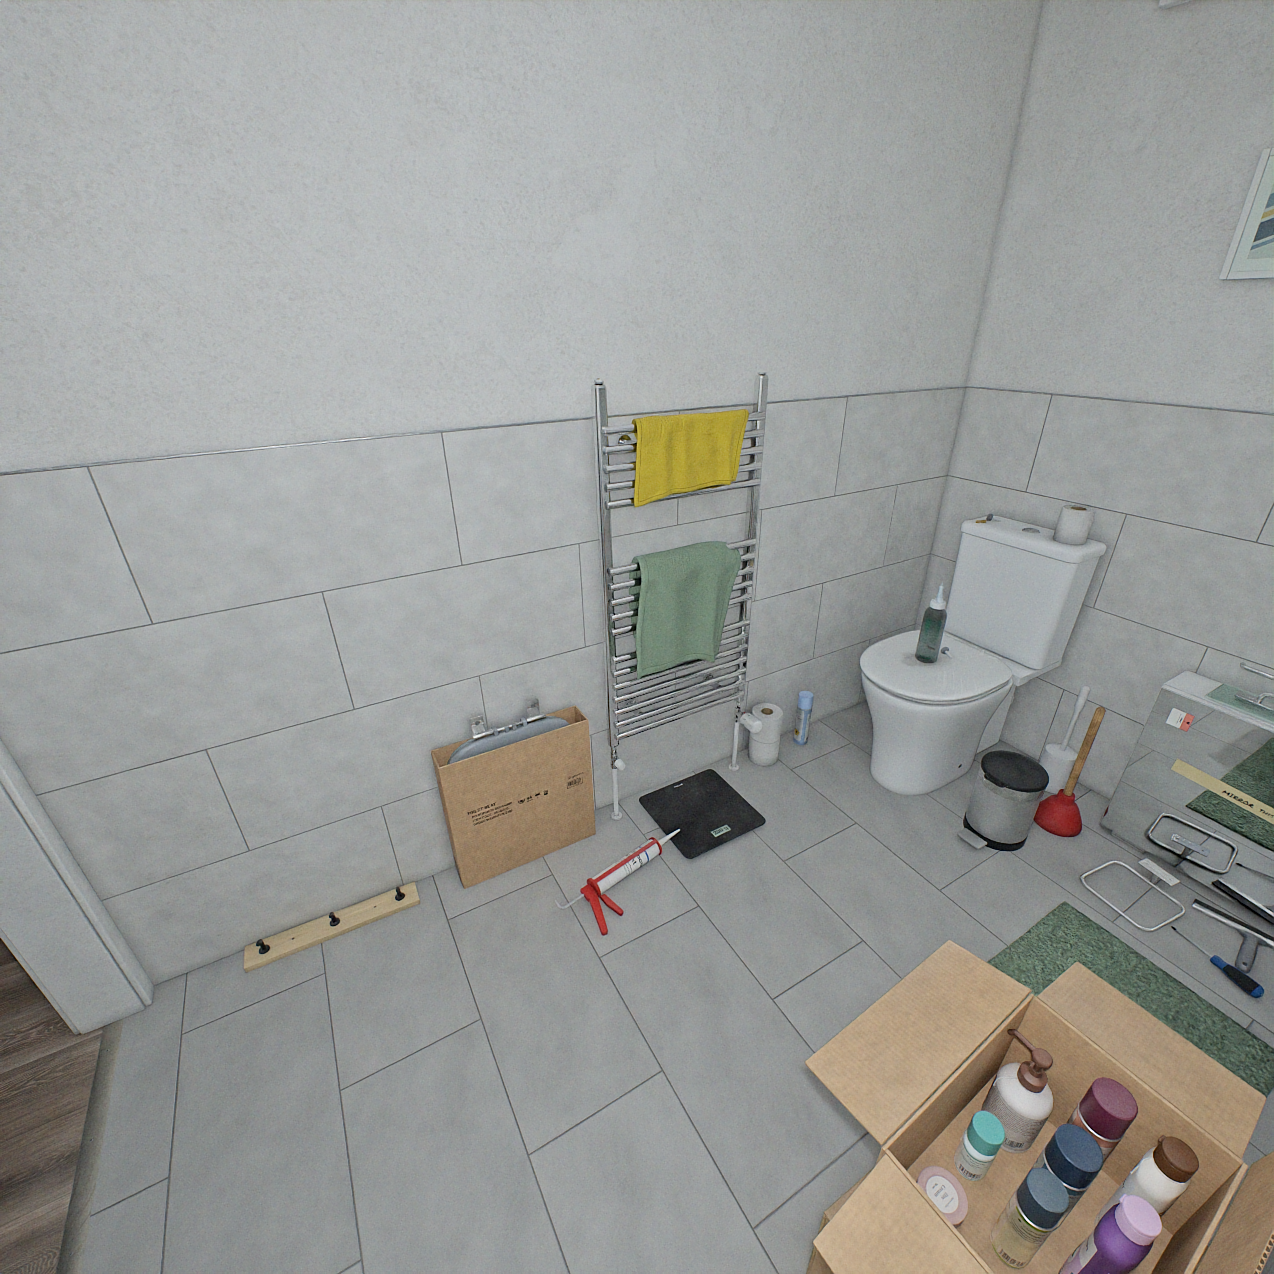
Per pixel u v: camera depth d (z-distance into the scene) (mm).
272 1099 1221
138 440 1042
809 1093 1224
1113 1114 718
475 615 1481
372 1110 1204
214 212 976
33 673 1086
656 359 1465
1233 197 1396
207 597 1179
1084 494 1820
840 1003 1389
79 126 866
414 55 1022
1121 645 1829
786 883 1693
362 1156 1135
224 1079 1254
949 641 1995
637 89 1213
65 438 993
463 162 1118
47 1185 1089
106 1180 1098
